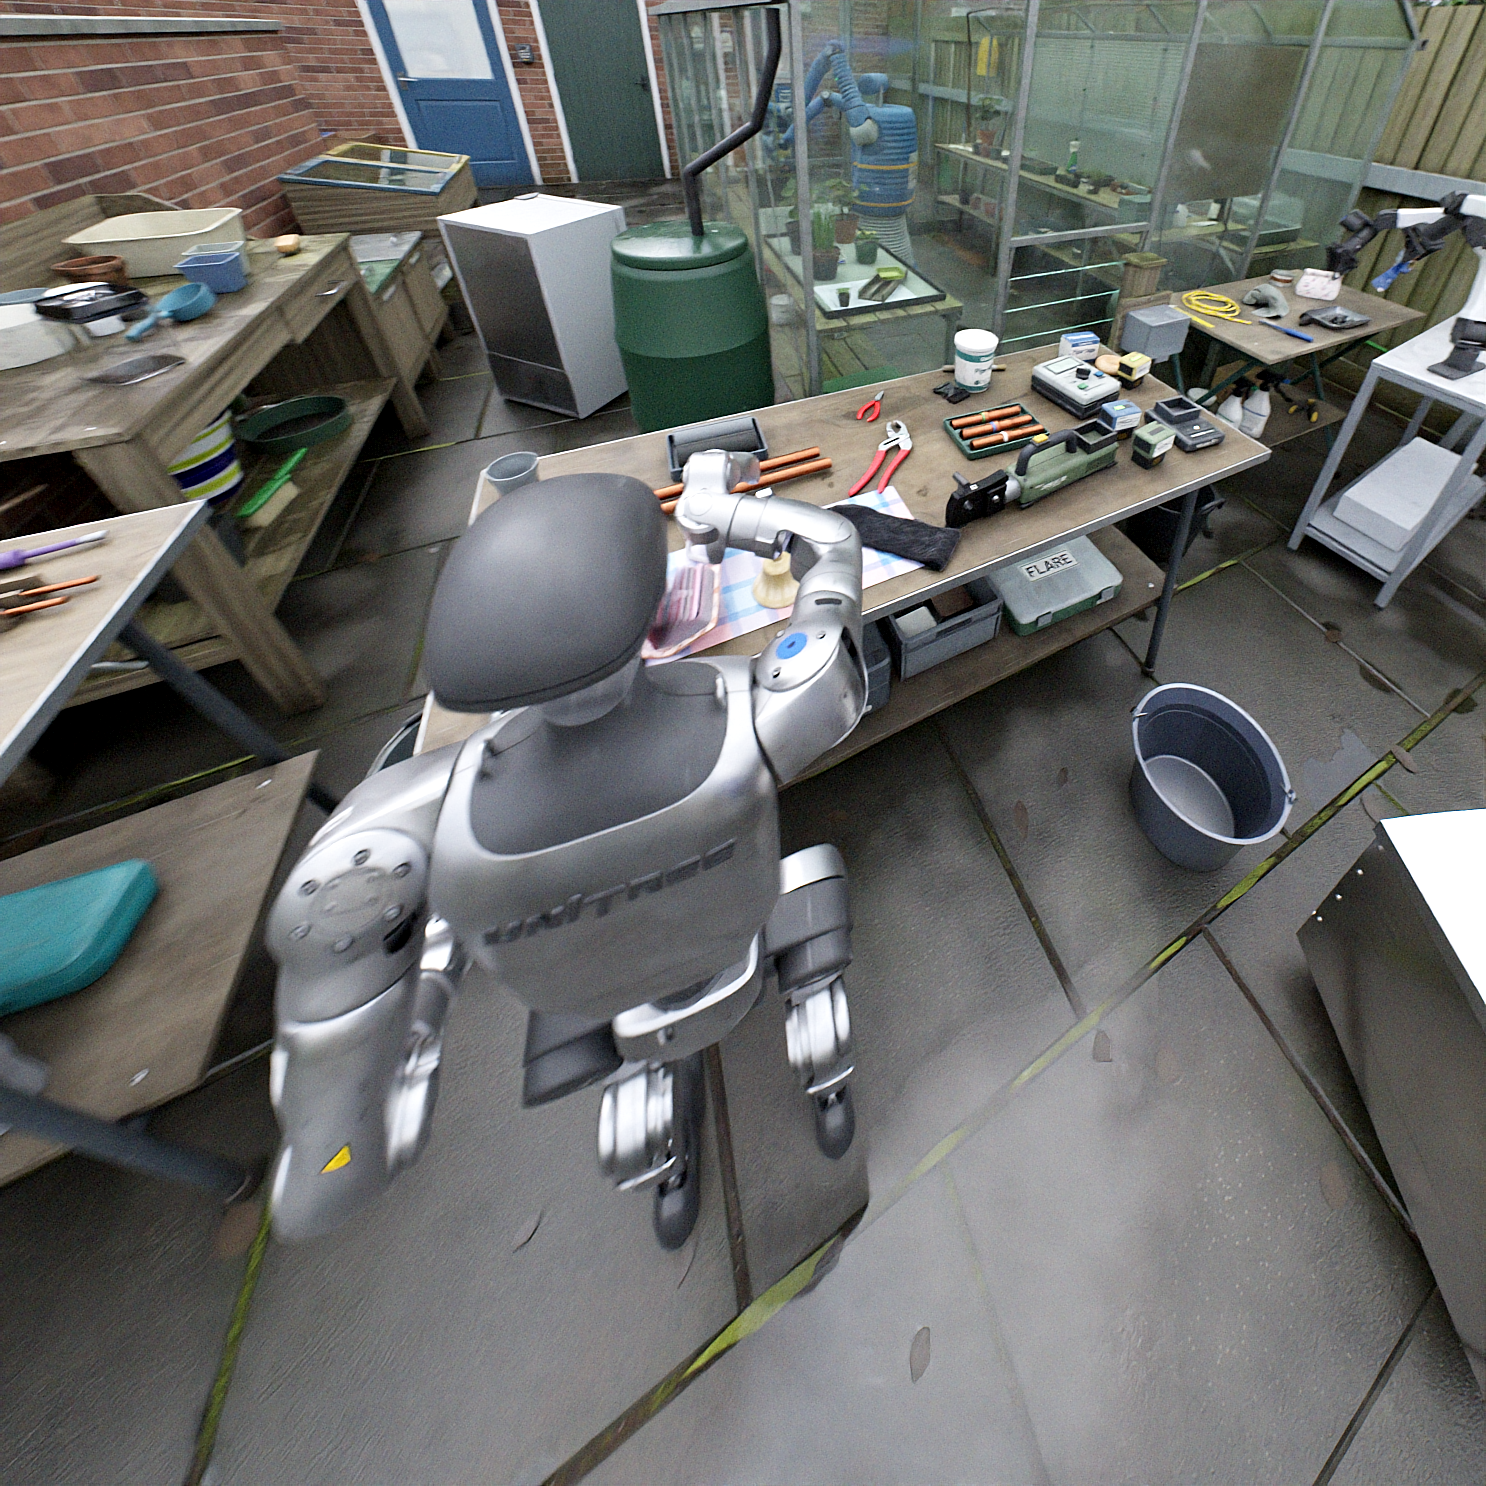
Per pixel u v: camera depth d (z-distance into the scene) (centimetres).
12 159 160.4
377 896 34.0
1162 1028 104.4
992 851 126.2
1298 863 127.0
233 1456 70.2
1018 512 106.4
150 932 88.3
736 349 156.5
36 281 153.6
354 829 34.4
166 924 89.1
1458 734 153.1
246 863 95.9
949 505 99.7
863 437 124.3
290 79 312.8
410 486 215.7
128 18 210.3
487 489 105.3
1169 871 124.6
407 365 247.4
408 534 195.7
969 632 132.0
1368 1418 75.2
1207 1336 79.5
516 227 221.1
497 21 551.1
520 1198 86.4
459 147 580.2
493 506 32.9
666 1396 74.6
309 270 176.2
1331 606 187.2
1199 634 176.0
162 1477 69.0
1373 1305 82.1
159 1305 78.1
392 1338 76.9
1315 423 227.4
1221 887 122.6
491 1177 87.9
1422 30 257.2
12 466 145.7
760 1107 94.7
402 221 289.1
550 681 27.9
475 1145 90.3
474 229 223.8
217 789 104.7
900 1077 98.1
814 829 128.3
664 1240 82.3
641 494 36.5
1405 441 243.0
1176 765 142.9
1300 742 149.4
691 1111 91.4
